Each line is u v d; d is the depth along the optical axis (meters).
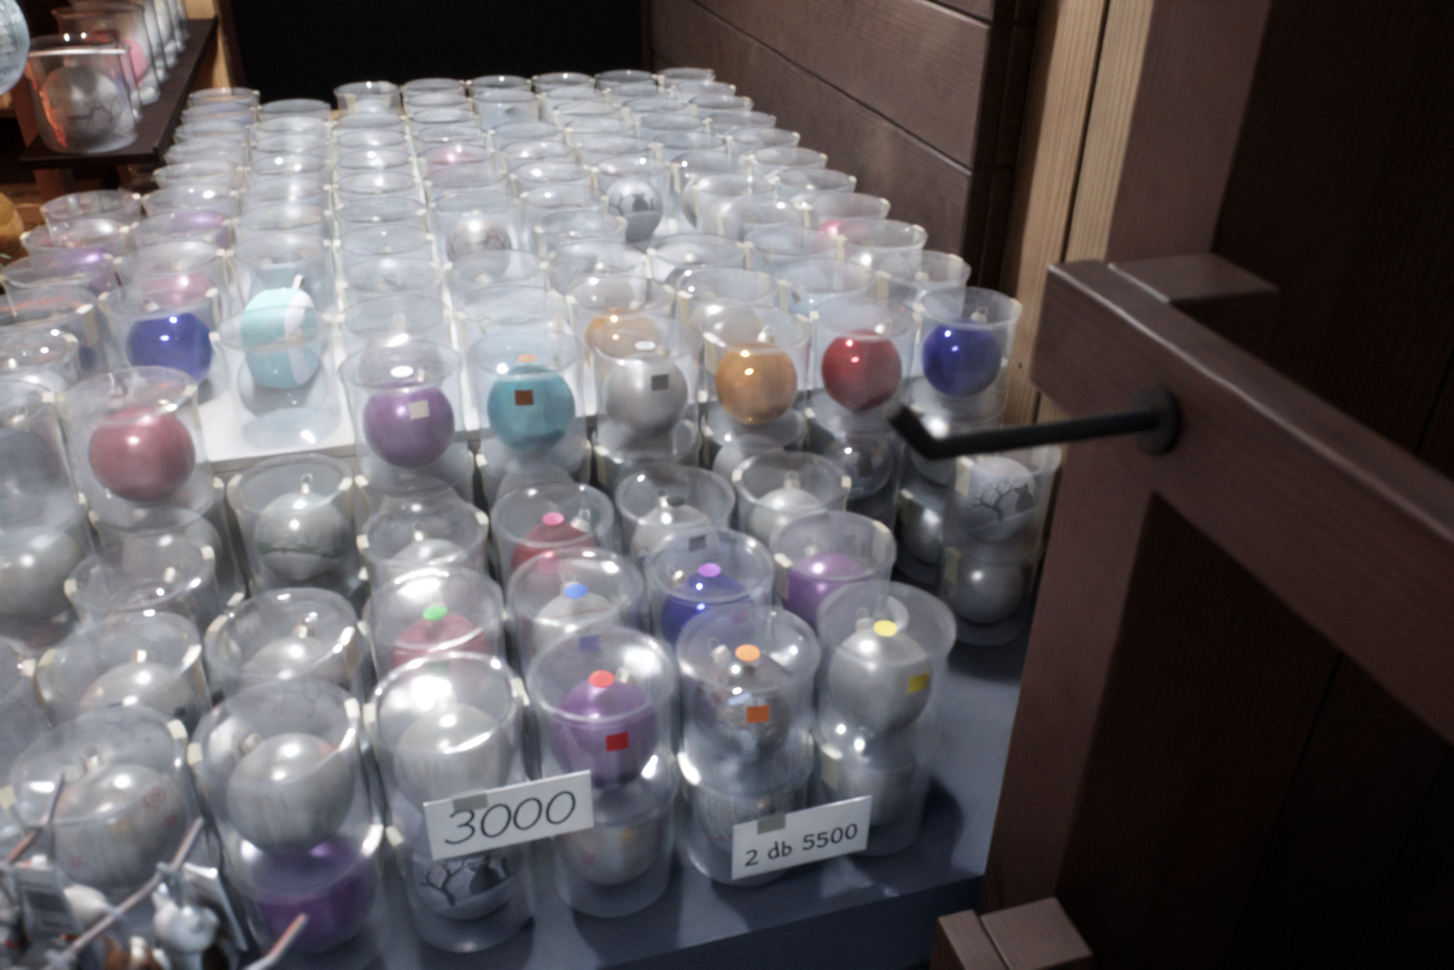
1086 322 0.411
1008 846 0.685
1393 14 0.414
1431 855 0.830
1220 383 0.347
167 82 1.557
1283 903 0.804
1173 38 0.450
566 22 2.210
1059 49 1.035
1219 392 0.348
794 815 0.745
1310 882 0.800
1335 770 0.737
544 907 0.761
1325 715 0.703
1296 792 0.737
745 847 0.747
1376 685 0.703
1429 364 0.575
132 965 0.390
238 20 2.051
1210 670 0.576
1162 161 0.466
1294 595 0.329
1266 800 0.732
